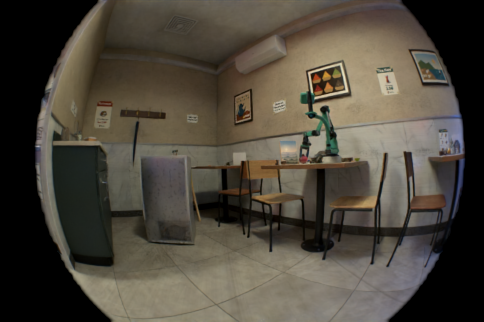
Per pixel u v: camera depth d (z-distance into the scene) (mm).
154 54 2582
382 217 1349
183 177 1628
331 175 1830
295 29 2023
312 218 1976
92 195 856
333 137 1292
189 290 853
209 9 1808
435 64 664
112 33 1599
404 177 1205
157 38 2230
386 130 1363
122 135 2284
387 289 528
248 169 1884
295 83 2162
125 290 630
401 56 1080
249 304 754
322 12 1722
